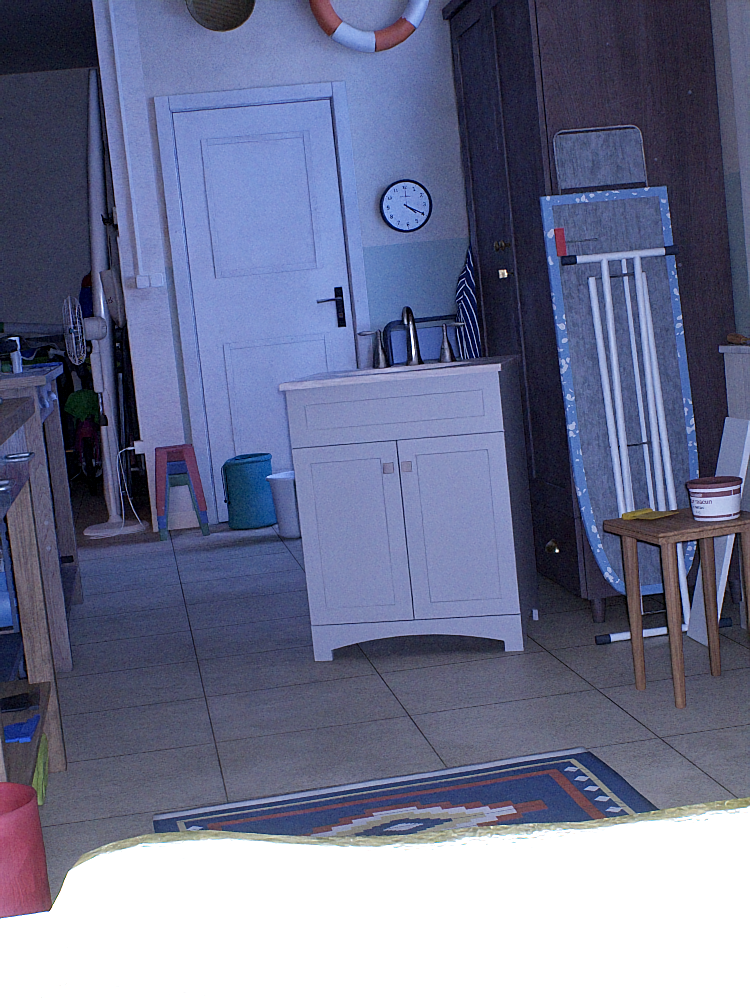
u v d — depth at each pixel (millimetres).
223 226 7715
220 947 267
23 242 10902
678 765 3295
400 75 7763
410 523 4494
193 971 258
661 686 3938
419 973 260
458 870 300
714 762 3290
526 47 4555
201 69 7614
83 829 3273
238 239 7733
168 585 6193
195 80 7615
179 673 4634
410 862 306
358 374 4762
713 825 311
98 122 8237
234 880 296
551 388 4772
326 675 4423
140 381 7731
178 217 7662
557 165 4519
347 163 7758
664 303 4560
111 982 251
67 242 10948
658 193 4559
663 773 3253
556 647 4476
